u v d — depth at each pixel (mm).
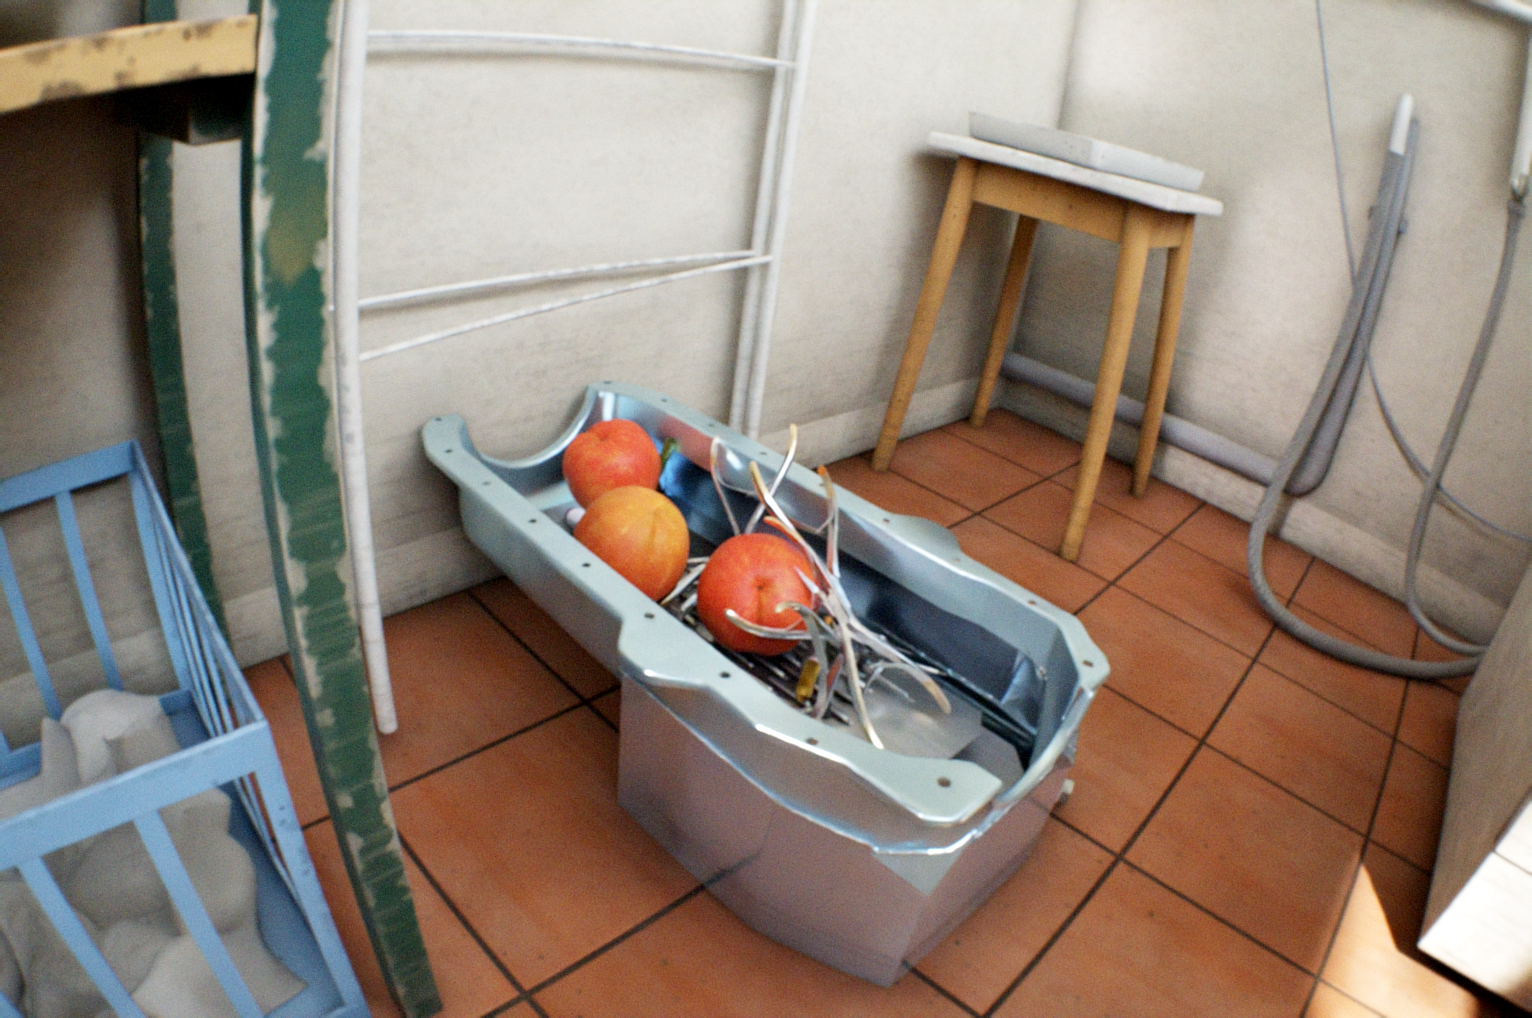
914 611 675
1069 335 1365
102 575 539
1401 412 1005
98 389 488
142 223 436
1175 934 552
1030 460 1301
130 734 505
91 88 163
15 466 454
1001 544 1051
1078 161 875
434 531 774
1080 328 1348
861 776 414
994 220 1238
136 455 490
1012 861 576
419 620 774
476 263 689
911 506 1108
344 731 323
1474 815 532
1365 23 858
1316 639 914
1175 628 929
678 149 785
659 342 879
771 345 1004
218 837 455
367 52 532
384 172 591
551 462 801
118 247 459
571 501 796
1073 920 564
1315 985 502
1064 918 565
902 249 1105
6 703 496
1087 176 871
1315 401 980
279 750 600
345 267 462
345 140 425
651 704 547
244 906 441
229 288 539
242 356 569
